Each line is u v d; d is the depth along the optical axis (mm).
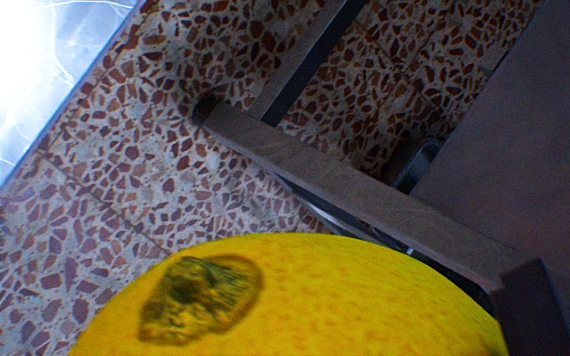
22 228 1550
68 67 523
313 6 1713
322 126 1790
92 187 1593
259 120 1561
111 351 151
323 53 1596
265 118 1573
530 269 147
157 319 151
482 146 1386
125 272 1665
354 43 1777
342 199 1414
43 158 1537
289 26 1699
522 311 142
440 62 1890
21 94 514
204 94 1651
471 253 1276
